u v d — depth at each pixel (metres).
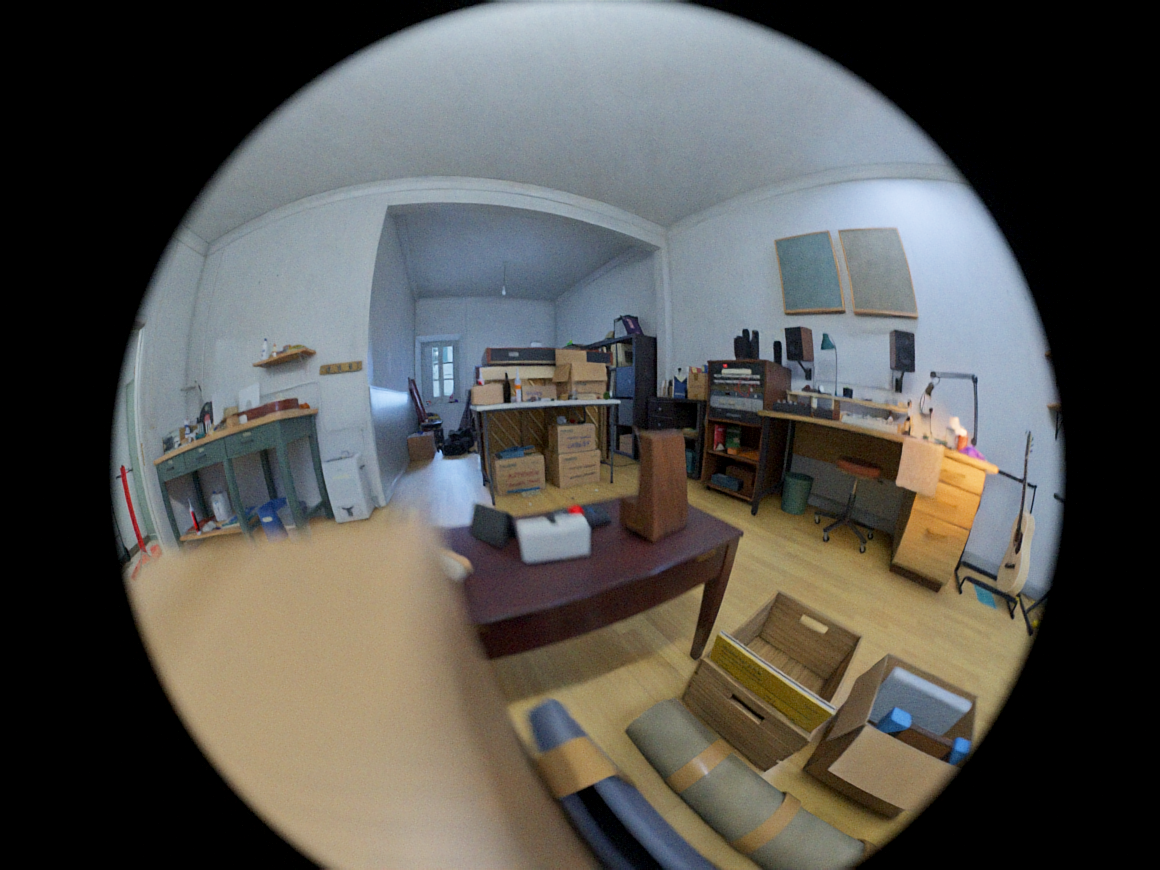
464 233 2.306
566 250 3.117
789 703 0.293
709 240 2.067
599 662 0.737
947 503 0.482
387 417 2.264
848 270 1.012
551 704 0.211
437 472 2.852
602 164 1.363
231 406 0.827
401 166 0.886
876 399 1.184
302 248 0.862
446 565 0.121
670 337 2.925
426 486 2.382
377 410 1.896
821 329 1.449
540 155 1.209
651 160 1.255
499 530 0.541
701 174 1.321
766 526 1.543
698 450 2.428
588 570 0.474
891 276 0.717
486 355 2.195
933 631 0.345
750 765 0.317
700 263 2.277
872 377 1.175
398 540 0.100
